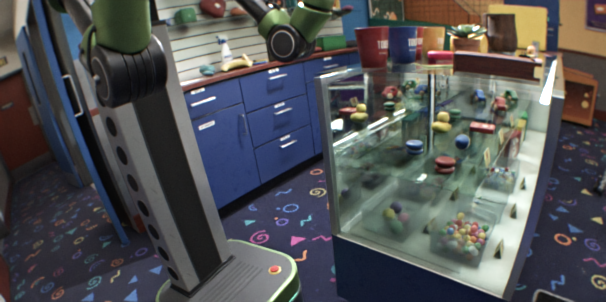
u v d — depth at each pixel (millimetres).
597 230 1408
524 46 1664
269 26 687
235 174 2020
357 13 3084
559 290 1150
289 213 2034
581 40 2815
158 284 1623
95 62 356
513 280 673
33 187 4150
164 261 1088
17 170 4978
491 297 743
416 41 760
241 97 1855
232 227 1996
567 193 1768
